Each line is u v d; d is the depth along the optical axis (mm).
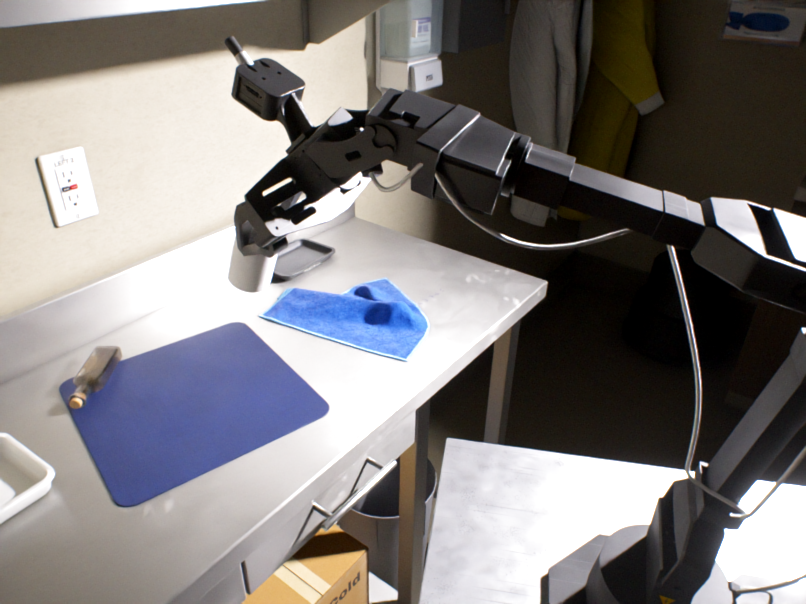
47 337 1030
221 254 1266
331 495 957
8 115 906
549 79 2056
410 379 1016
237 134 1239
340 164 499
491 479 840
